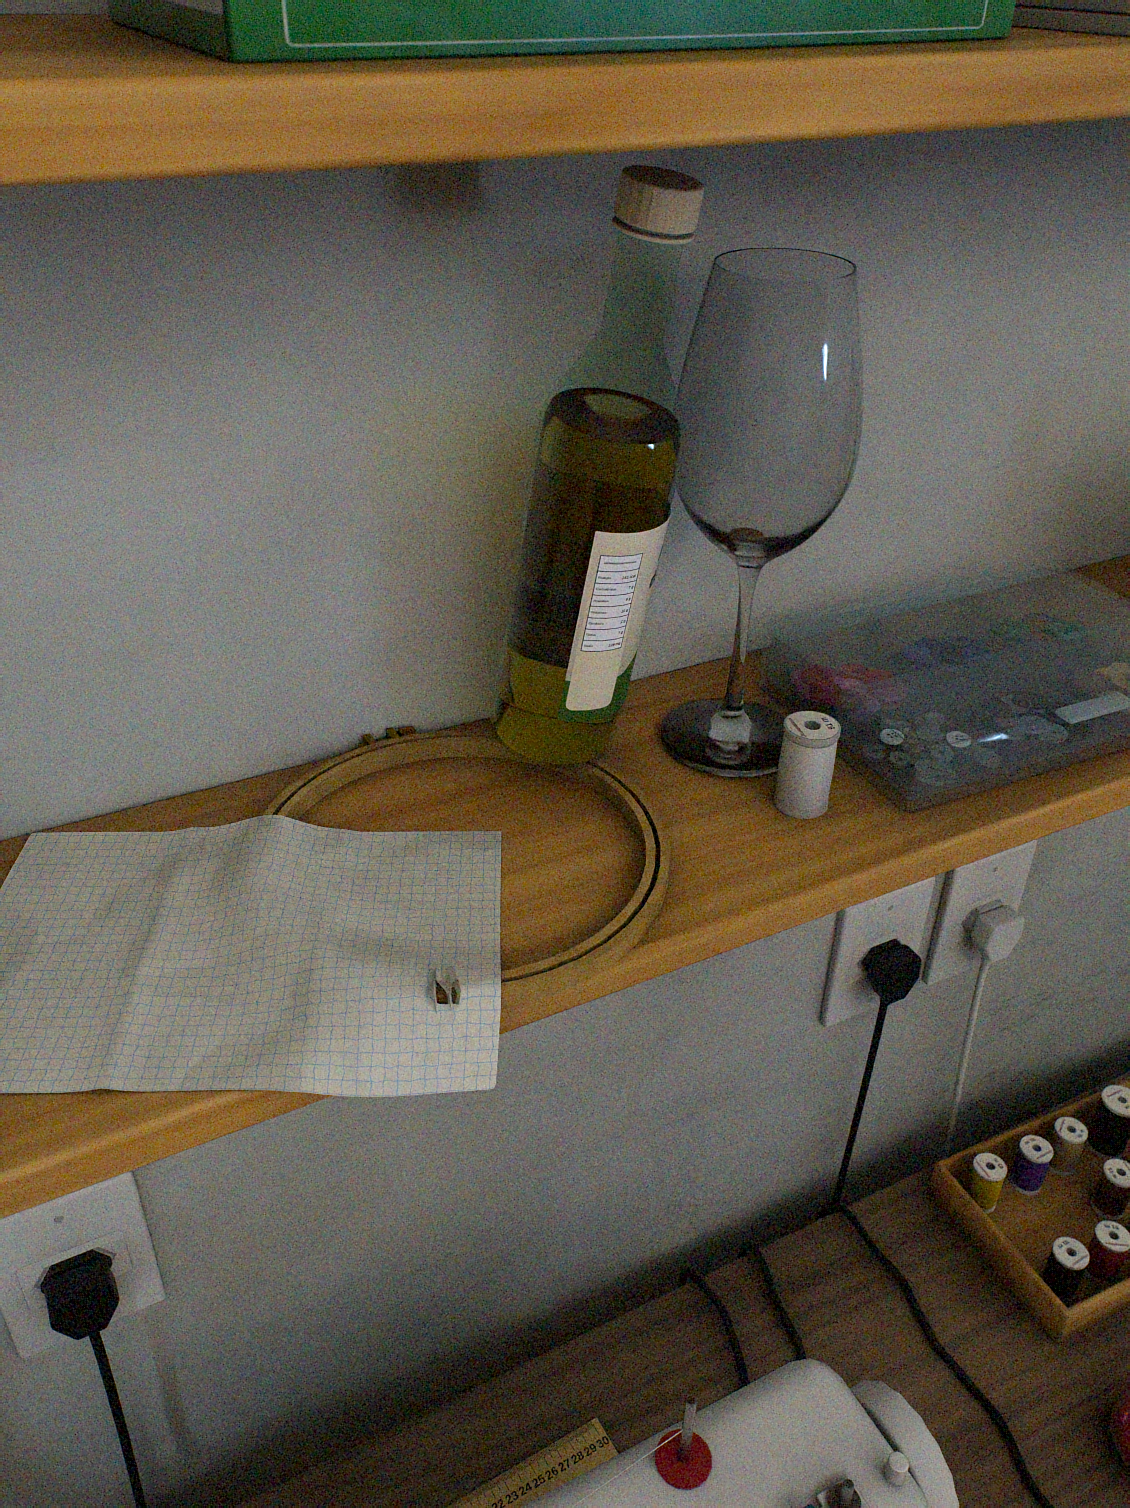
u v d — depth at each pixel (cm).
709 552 65.5
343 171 47.4
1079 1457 84.7
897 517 70.7
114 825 55.6
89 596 51.2
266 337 49.2
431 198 49.5
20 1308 68.9
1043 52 36.9
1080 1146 100.9
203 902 51.0
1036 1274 91.9
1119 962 112.7
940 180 60.4
